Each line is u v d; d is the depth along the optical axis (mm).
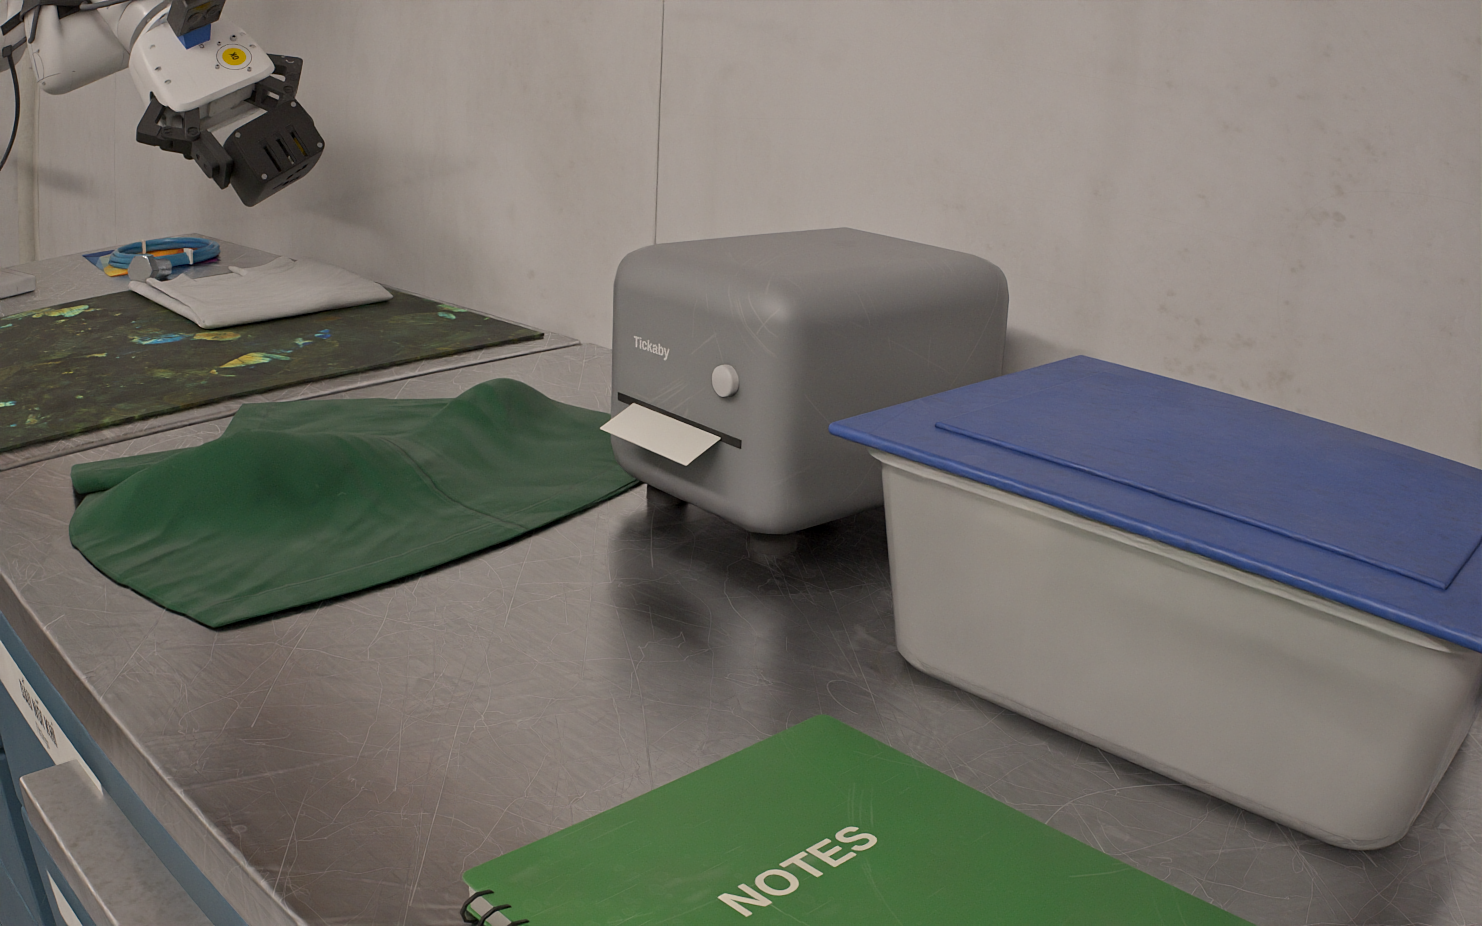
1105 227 663
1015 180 696
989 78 690
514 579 571
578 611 543
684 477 614
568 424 774
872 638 531
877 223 770
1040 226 692
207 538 587
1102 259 670
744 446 577
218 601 527
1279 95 573
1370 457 468
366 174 1163
